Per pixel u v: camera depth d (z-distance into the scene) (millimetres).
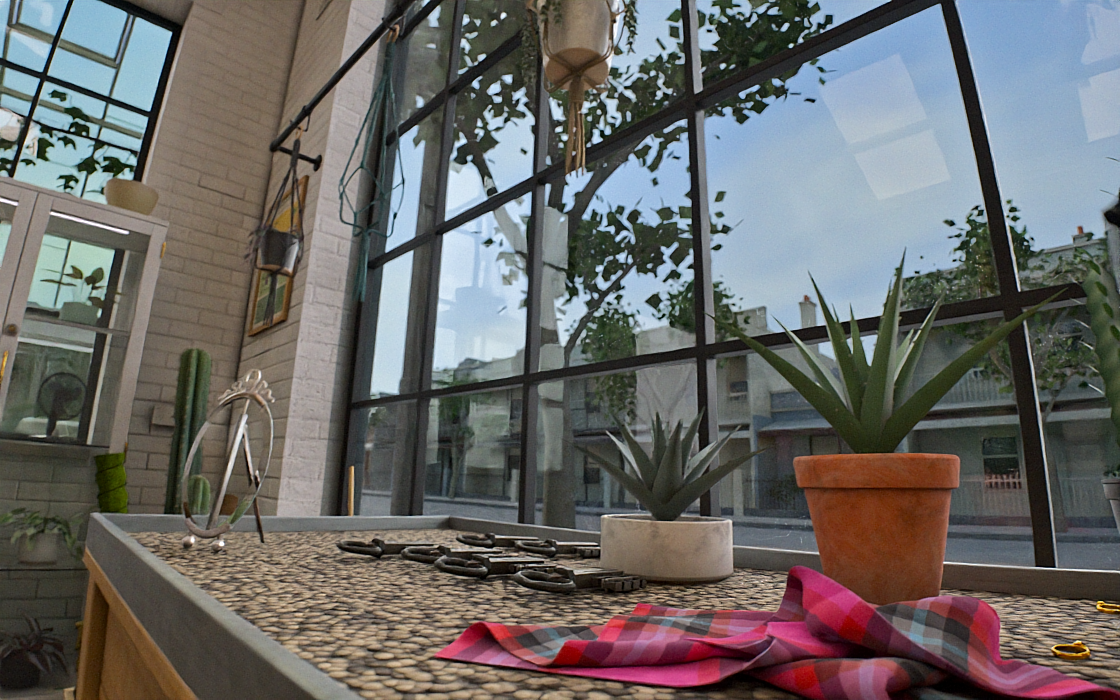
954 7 827
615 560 577
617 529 582
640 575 554
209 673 259
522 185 1547
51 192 1731
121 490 964
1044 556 643
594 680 271
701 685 266
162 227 1959
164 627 335
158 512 2172
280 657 212
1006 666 263
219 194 2516
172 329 2308
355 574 541
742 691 258
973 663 253
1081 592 450
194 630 287
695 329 1071
